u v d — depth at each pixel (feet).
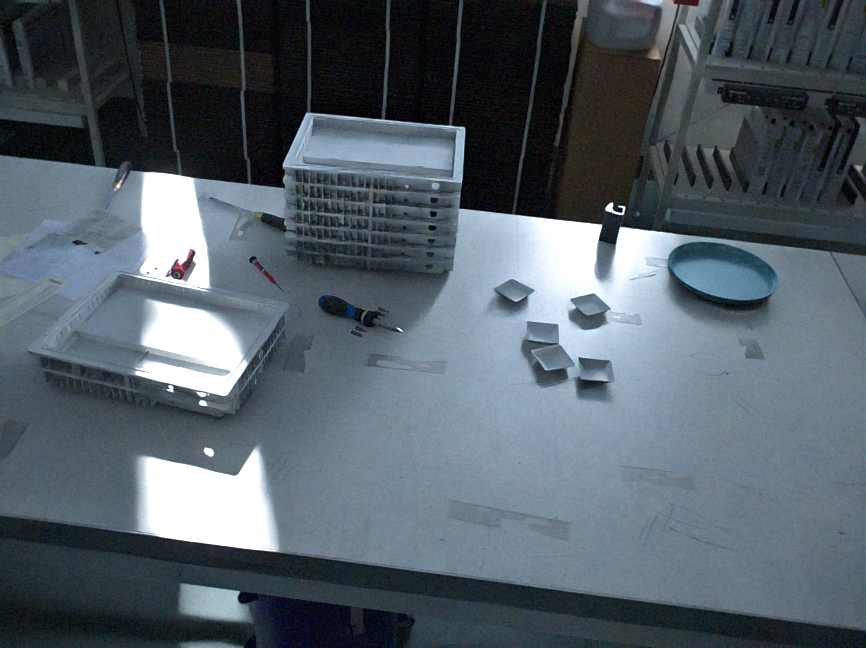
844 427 5.057
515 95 10.696
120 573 4.326
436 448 4.660
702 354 5.543
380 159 5.946
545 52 10.345
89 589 6.519
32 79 11.364
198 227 6.365
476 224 6.717
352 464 4.516
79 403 4.738
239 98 11.071
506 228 6.701
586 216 11.267
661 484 4.565
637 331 5.698
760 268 6.389
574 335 5.608
